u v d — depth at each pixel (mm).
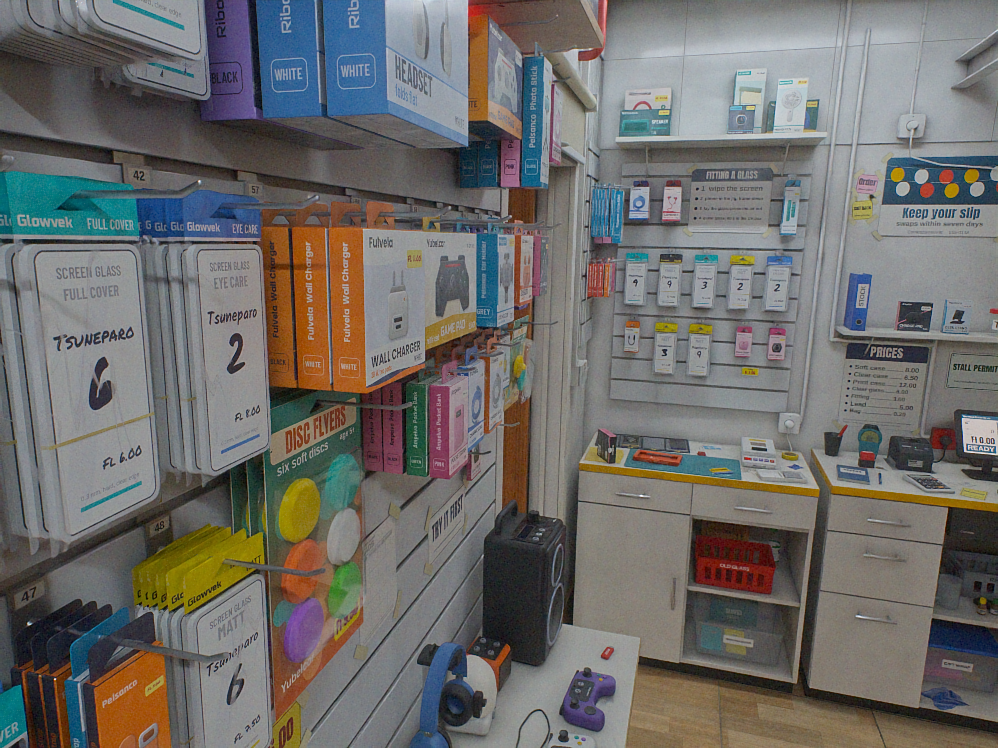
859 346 2816
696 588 2737
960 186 2618
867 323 2795
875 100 2641
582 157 2374
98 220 431
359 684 1017
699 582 2753
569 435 2835
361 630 1008
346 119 575
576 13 1213
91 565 536
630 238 2974
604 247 3031
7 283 388
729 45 2744
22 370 401
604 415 3173
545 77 1168
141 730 482
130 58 448
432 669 1096
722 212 2848
